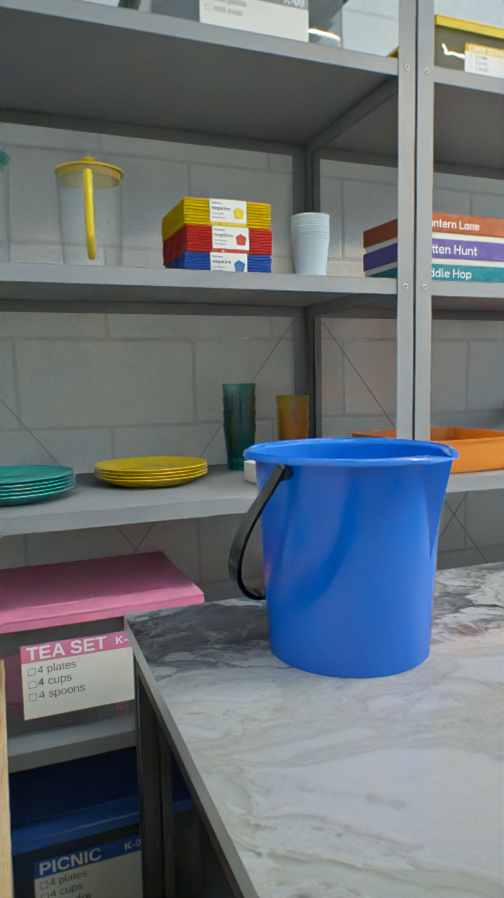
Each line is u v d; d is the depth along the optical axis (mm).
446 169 1734
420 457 748
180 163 1507
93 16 973
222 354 1584
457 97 1324
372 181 1690
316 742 650
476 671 799
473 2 1744
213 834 610
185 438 1571
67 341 1451
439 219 1336
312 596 784
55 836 1110
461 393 1852
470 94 1311
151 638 921
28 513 1026
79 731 1102
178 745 687
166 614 1015
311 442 979
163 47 1104
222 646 889
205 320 1561
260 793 572
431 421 1824
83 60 1143
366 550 760
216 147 1531
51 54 1120
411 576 784
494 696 736
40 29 1040
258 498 773
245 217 1177
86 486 1282
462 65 1428
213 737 663
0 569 1339
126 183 1465
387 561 766
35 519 1012
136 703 1015
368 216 1692
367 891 461
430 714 700
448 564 1893
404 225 1196
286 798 564
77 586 1210
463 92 1301
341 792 571
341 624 777
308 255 1265
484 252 1389
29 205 1397
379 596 771
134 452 1529
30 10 942
